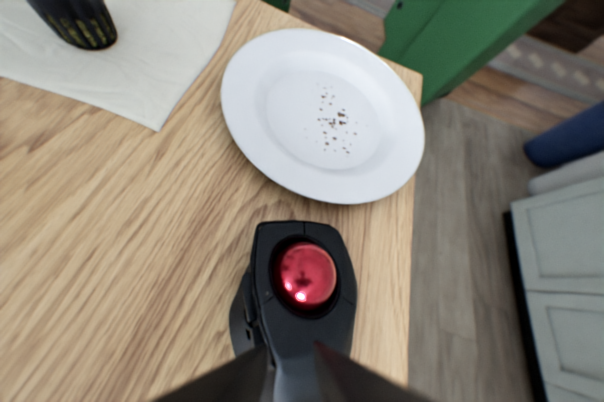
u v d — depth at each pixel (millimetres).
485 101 1645
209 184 179
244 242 169
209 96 209
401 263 194
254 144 183
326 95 240
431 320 967
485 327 1015
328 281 129
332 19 1570
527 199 1122
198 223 166
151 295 144
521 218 1116
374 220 203
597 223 891
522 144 1559
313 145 212
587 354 814
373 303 176
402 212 214
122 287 142
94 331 132
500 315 1054
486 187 1337
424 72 1108
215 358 140
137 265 148
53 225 146
